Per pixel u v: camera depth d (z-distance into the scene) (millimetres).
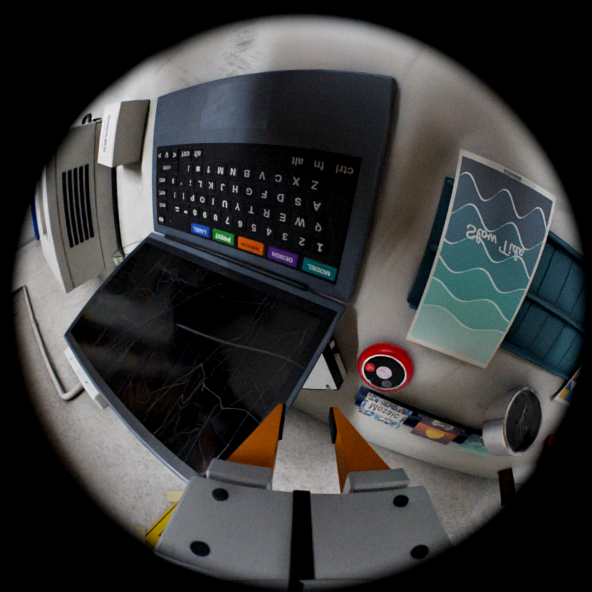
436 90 140
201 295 283
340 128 187
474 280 194
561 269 145
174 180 300
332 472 340
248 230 282
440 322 228
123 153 302
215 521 58
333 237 240
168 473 291
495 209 157
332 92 171
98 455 268
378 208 225
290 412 428
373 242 243
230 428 198
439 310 223
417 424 302
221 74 213
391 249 238
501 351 218
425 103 153
